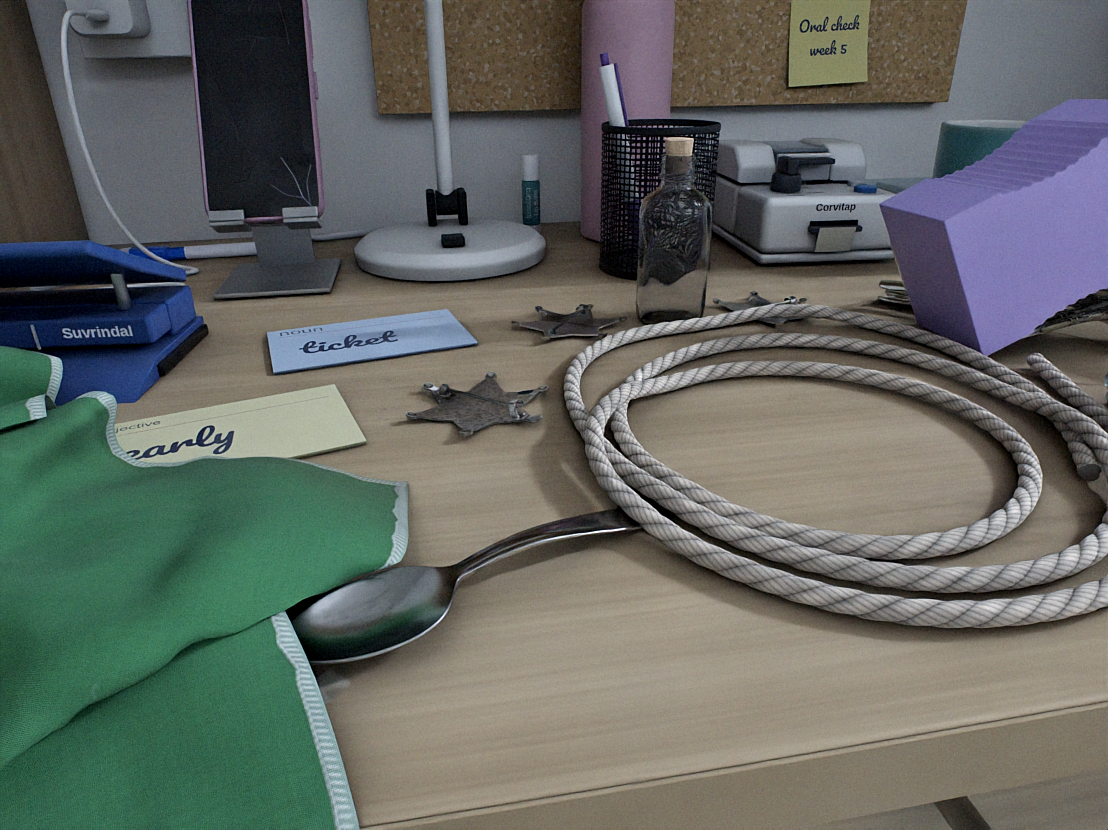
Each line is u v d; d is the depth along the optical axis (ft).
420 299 1.577
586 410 1.067
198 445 0.968
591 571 0.731
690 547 0.727
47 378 1.020
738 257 1.874
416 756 0.538
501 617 0.672
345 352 1.273
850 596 0.655
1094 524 0.791
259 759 0.508
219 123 1.575
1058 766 0.595
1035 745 0.577
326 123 2.110
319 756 0.509
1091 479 0.865
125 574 0.602
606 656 0.626
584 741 0.548
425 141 2.176
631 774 0.522
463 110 2.101
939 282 1.228
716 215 2.053
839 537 0.736
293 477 0.759
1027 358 1.183
